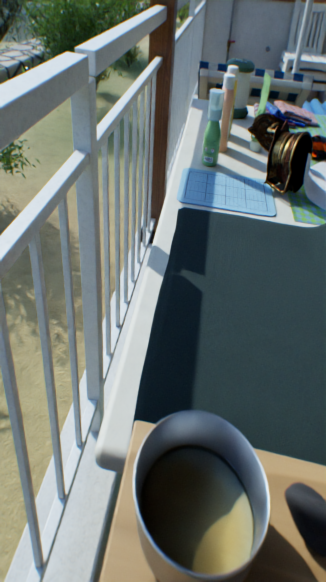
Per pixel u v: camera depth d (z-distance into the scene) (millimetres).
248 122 1362
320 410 472
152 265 677
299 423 455
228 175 995
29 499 669
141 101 1276
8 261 483
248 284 649
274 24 3776
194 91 3718
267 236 769
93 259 855
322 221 853
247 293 630
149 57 1539
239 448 298
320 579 276
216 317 580
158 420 440
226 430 303
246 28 3826
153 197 1797
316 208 898
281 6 3708
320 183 1007
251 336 556
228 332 558
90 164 757
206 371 500
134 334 548
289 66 3423
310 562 282
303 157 962
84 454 1070
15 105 447
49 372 691
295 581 273
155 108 1620
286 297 632
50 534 812
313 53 3706
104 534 935
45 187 618
